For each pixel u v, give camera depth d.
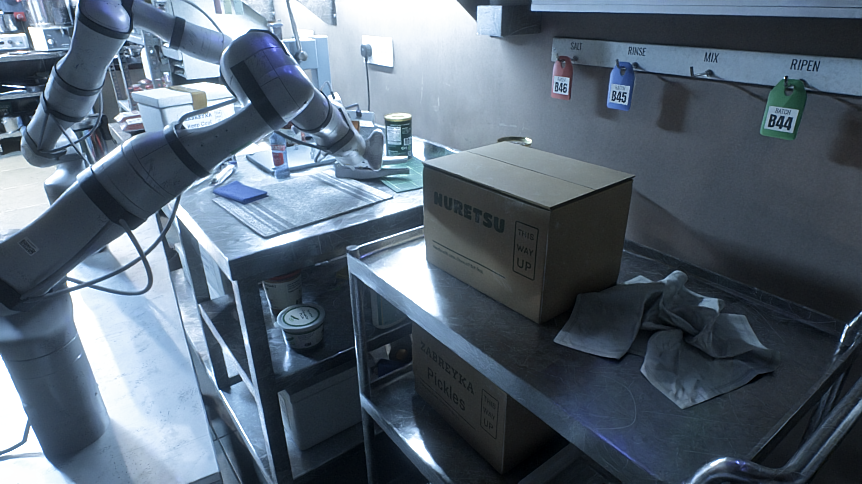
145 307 1.130
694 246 0.990
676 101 0.944
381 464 1.613
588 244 0.831
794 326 0.807
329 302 1.492
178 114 1.637
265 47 0.660
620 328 0.785
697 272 0.943
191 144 0.650
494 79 1.296
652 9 0.835
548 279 0.791
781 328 0.803
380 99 1.745
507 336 0.795
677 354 0.747
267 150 1.661
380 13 1.613
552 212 0.741
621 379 0.703
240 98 0.674
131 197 0.650
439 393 1.095
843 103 0.748
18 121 4.969
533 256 0.788
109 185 0.640
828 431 0.499
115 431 0.807
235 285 1.026
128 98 3.206
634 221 1.082
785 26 0.779
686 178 0.967
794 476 0.455
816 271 0.834
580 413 0.648
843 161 0.766
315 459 1.385
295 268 1.087
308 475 1.355
